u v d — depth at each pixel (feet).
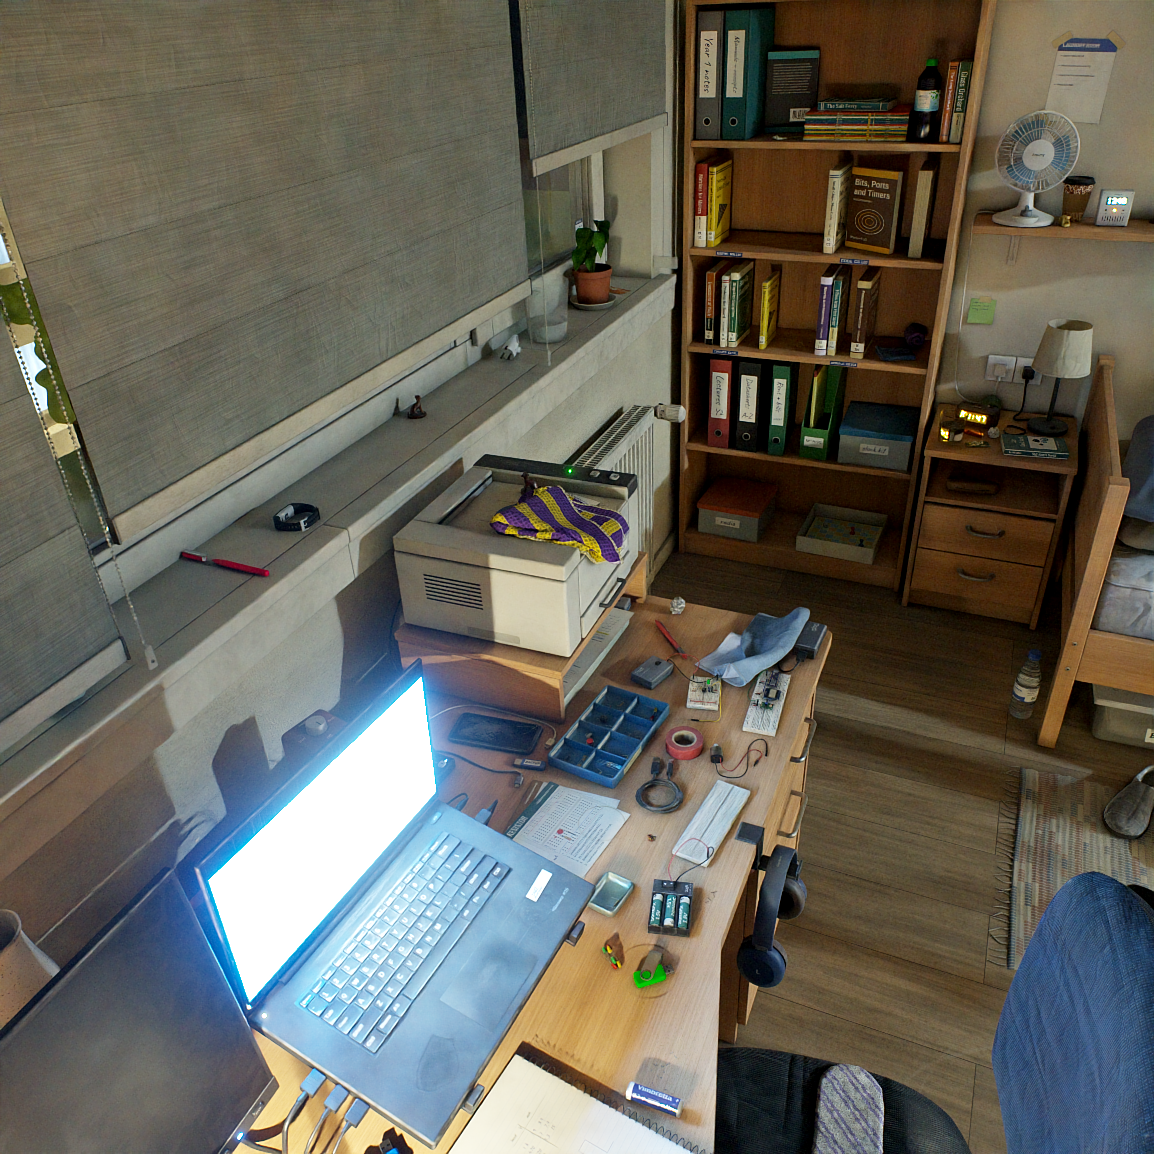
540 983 3.984
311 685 5.505
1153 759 8.332
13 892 3.875
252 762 5.138
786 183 9.988
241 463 4.449
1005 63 8.773
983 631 10.068
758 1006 6.486
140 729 4.141
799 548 11.061
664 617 6.262
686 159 9.355
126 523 3.896
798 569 11.228
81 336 3.572
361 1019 3.362
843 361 9.741
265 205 4.321
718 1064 4.487
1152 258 9.067
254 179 4.236
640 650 5.962
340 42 4.591
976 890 7.227
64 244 3.442
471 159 5.839
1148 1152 2.464
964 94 8.270
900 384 10.550
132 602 4.694
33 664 3.629
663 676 5.683
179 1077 2.914
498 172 6.163
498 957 3.631
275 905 3.289
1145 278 9.173
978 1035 6.233
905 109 8.770
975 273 9.767
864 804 8.035
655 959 4.019
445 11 5.329
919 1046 6.188
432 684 5.669
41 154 3.298
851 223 9.478
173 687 4.279
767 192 10.110
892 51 9.010
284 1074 3.686
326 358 4.907
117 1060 2.692
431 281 5.669
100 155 3.510
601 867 4.500
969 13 8.617
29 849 3.716
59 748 3.777
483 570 5.185
